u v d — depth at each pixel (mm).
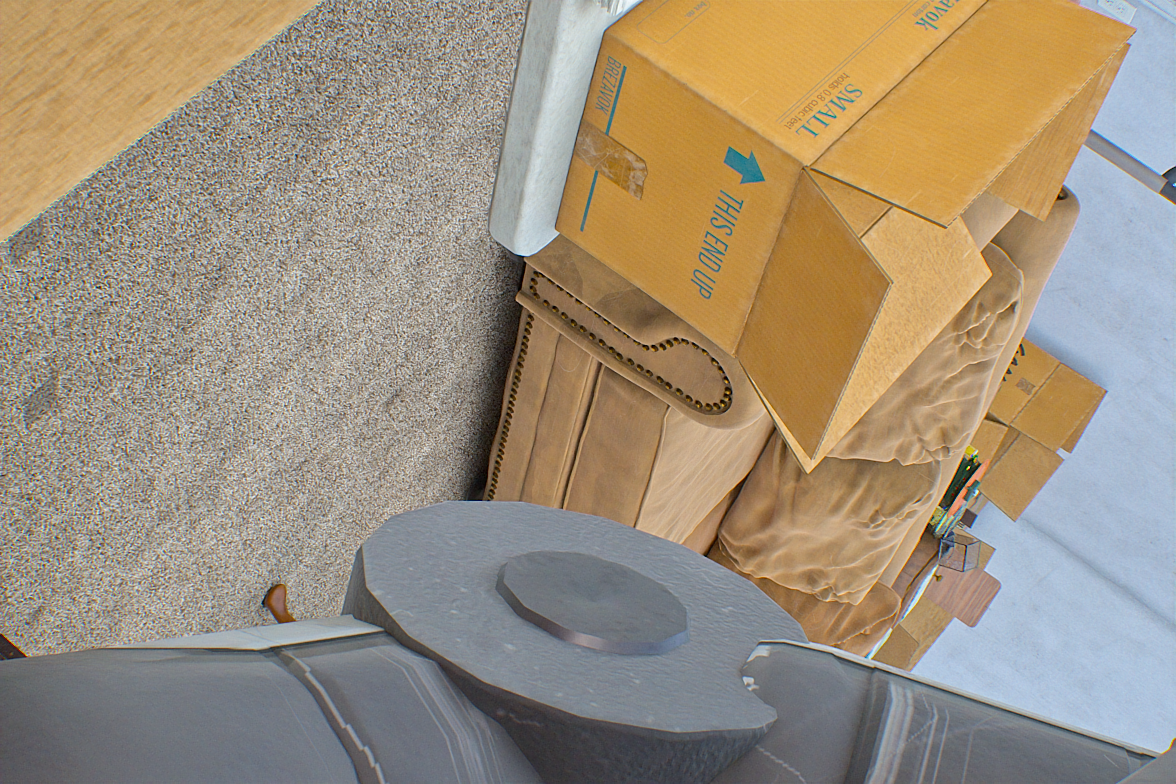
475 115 3761
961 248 2250
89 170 1593
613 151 1972
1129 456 7385
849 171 1823
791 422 1982
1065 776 107
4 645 3088
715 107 1859
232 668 98
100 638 3789
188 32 1679
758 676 110
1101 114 6549
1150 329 6962
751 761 105
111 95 1632
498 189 2014
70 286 2956
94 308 3053
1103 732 7462
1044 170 2168
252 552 4157
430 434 4602
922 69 1926
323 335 3801
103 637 3794
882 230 2179
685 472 4539
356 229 3641
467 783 100
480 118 3793
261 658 100
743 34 1915
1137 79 6374
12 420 3044
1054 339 7278
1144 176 3962
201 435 3625
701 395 4077
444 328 4281
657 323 4012
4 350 2908
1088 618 7732
